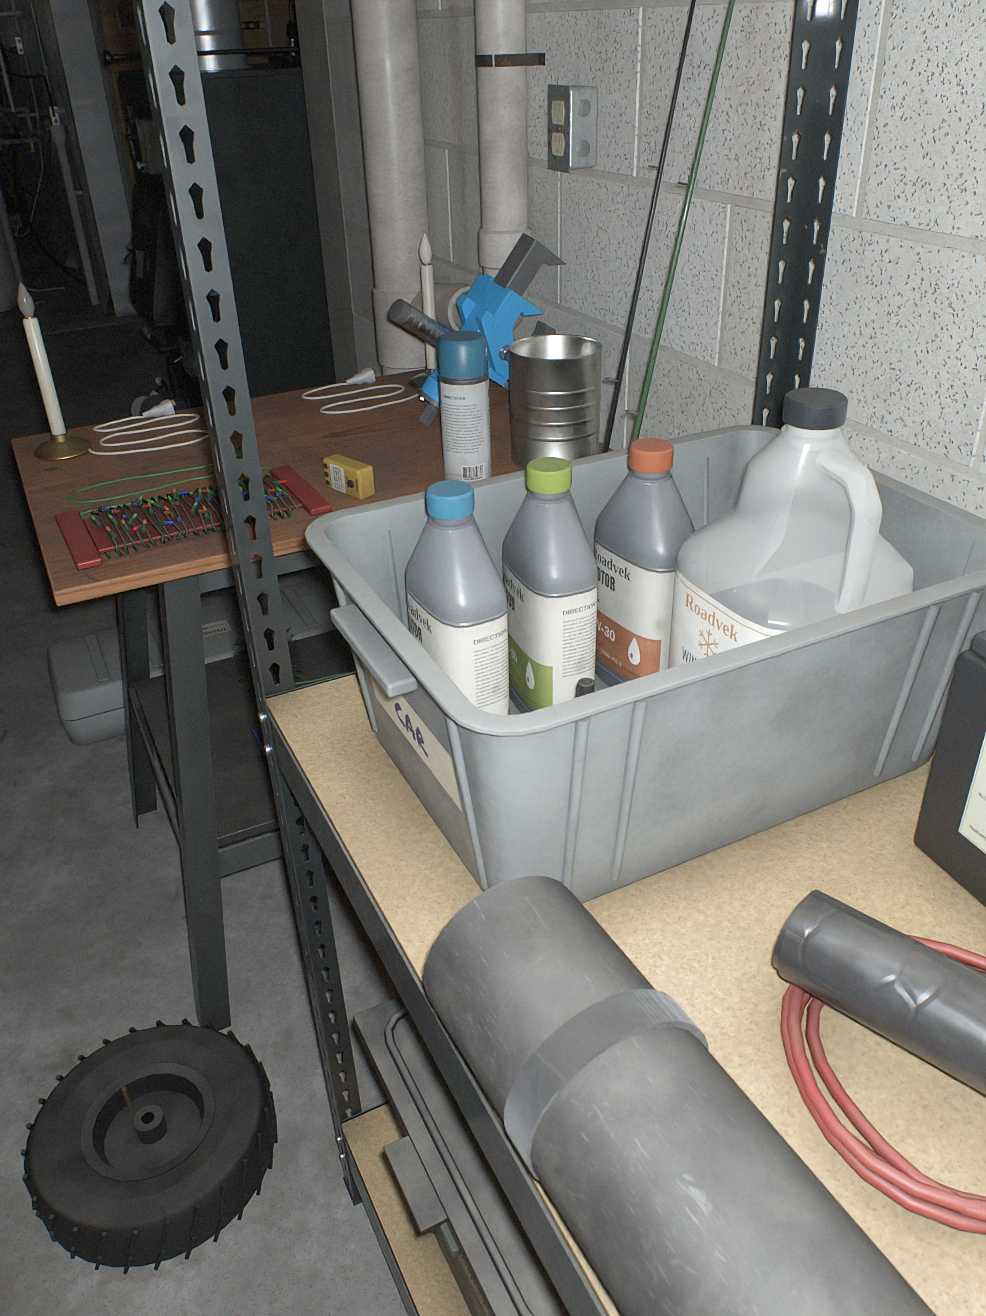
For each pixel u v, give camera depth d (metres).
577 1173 0.484
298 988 1.691
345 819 0.830
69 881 1.919
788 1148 0.479
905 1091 0.606
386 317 1.975
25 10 5.997
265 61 5.493
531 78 1.519
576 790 0.653
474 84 1.679
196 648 1.376
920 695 0.791
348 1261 1.312
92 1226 1.265
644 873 0.753
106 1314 1.263
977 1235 0.533
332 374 3.132
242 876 1.918
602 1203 0.469
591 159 1.415
